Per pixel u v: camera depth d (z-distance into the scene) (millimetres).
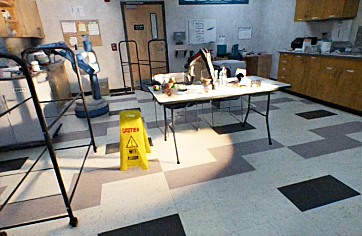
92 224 1678
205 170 2278
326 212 1681
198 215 1713
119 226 1648
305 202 1789
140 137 2304
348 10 3726
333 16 3863
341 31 3982
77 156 2683
